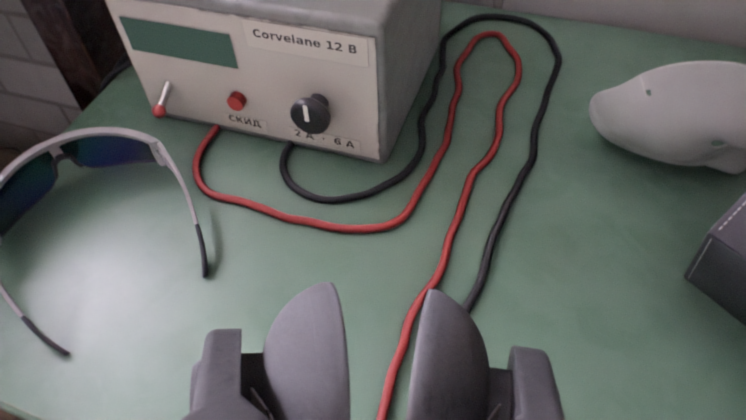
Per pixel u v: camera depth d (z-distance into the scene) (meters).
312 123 0.393
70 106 1.019
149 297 0.374
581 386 0.321
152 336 0.355
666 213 0.398
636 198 0.408
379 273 0.378
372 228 0.395
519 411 0.082
